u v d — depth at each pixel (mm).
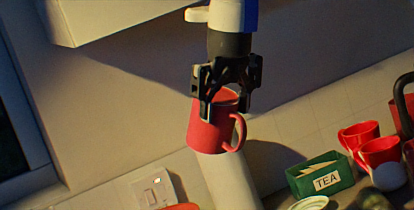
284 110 2172
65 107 1948
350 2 2244
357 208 1907
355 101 2257
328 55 2224
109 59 1985
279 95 2170
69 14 1648
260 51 2143
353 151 2002
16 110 2028
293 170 2082
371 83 2275
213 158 1944
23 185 2042
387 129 2302
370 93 2275
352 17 2248
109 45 1984
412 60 2326
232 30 1491
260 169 2152
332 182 2024
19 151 2052
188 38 2063
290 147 2184
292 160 2188
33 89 1917
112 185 1996
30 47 1910
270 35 2152
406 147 1905
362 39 2264
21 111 2032
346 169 2034
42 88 1925
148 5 1713
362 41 2264
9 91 2019
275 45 2159
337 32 2232
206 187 2094
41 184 2060
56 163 2011
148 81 2026
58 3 1658
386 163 1916
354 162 2108
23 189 2042
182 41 2057
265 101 2155
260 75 1592
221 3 1483
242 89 1591
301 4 2185
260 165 2151
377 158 1912
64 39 1735
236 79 1555
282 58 2169
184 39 2059
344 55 2243
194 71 1502
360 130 2149
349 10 2243
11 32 1891
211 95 1523
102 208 1989
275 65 2162
